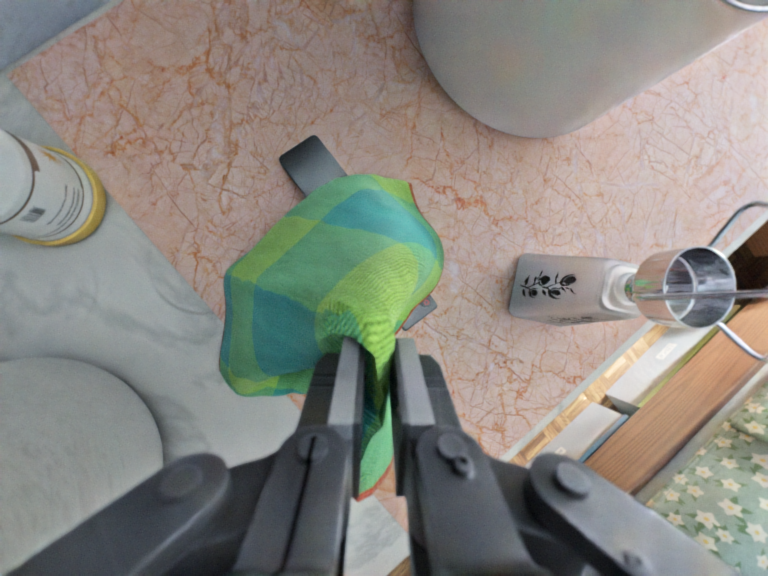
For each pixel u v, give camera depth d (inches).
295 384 8.94
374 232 5.60
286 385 8.99
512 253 10.26
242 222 9.14
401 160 9.75
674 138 11.05
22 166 6.63
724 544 26.10
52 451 5.82
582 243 10.60
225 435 9.16
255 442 9.28
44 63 8.44
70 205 7.77
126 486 7.10
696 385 37.86
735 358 37.41
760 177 11.54
